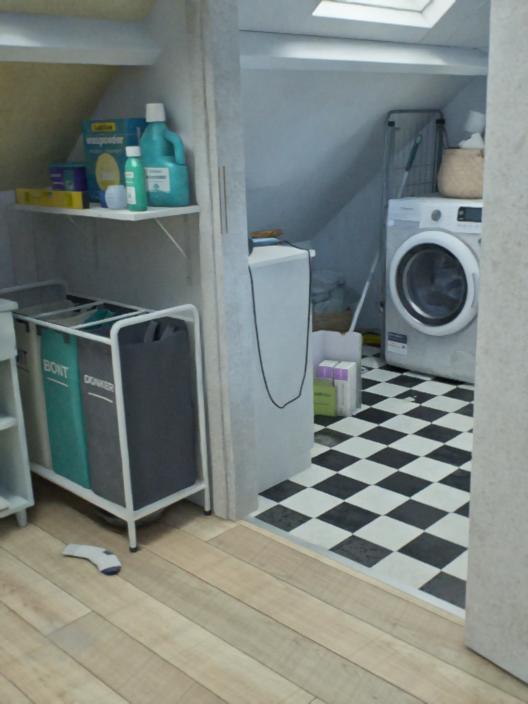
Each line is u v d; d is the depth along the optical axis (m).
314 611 2.032
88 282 2.791
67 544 2.409
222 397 2.412
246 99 2.954
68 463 2.564
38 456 2.698
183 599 2.106
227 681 1.788
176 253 2.410
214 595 2.119
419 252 3.653
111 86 2.447
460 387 3.669
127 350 2.231
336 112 3.440
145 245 2.510
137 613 2.052
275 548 2.340
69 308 2.603
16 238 2.759
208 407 2.472
